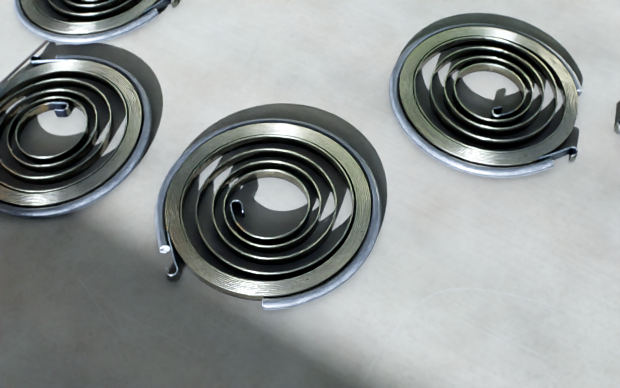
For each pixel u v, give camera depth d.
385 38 0.433
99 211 0.369
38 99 0.408
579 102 0.405
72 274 0.349
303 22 0.441
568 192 0.372
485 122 0.393
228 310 0.339
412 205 0.369
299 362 0.324
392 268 0.349
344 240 0.357
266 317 0.336
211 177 0.374
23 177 0.375
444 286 0.344
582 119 0.398
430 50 0.420
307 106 0.404
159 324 0.335
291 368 0.323
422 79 0.415
